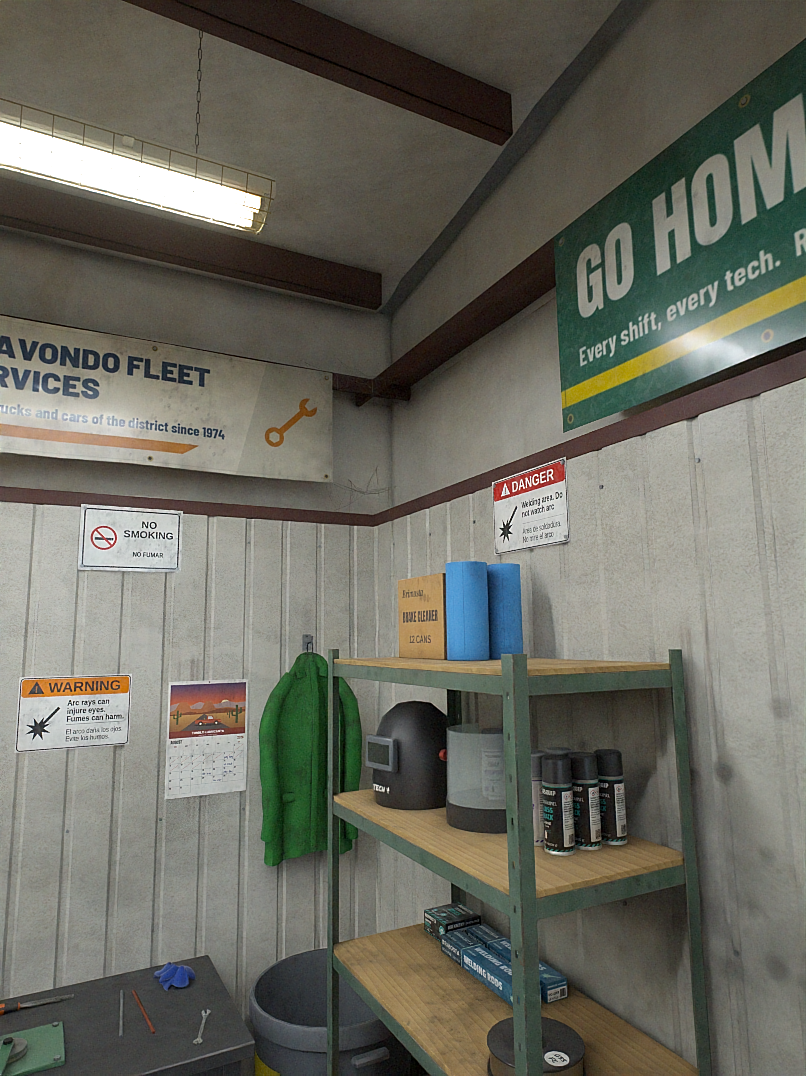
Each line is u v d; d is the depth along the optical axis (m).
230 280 3.078
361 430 3.296
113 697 2.476
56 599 2.436
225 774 2.618
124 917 2.398
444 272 2.988
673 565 1.585
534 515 2.043
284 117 2.270
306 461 2.943
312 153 2.416
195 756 2.577
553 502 1.969
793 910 1.295
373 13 1.986
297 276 2.938
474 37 2.074
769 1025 1.321
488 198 2.739
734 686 1.429
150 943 2.424
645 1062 1.435
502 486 2.196
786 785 1.326
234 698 2.672
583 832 1.506
